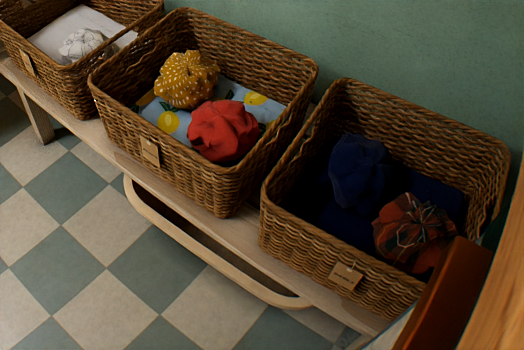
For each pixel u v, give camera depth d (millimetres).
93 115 941
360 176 575
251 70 860
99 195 1077
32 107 1156
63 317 821
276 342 700
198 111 754
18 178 1154
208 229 683
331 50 777
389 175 575
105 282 880
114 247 951
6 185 1139
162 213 988
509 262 76
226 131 694
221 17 965
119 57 842
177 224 971
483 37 531
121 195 1067
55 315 827
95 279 889
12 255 962
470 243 171
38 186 1124
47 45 1071
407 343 143
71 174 1143
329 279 530
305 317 728
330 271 520
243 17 914
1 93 1445
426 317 149
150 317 798
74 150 1210
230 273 687
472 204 537
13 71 1099
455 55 581
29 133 1285
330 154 691
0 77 1513
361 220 578
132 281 874
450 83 606
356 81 676
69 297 860
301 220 504
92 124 920
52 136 1249
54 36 1095
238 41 852
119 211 1030
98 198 1070
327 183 647
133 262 912
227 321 761
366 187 566
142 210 828
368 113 678
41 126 1203
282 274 590
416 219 492
